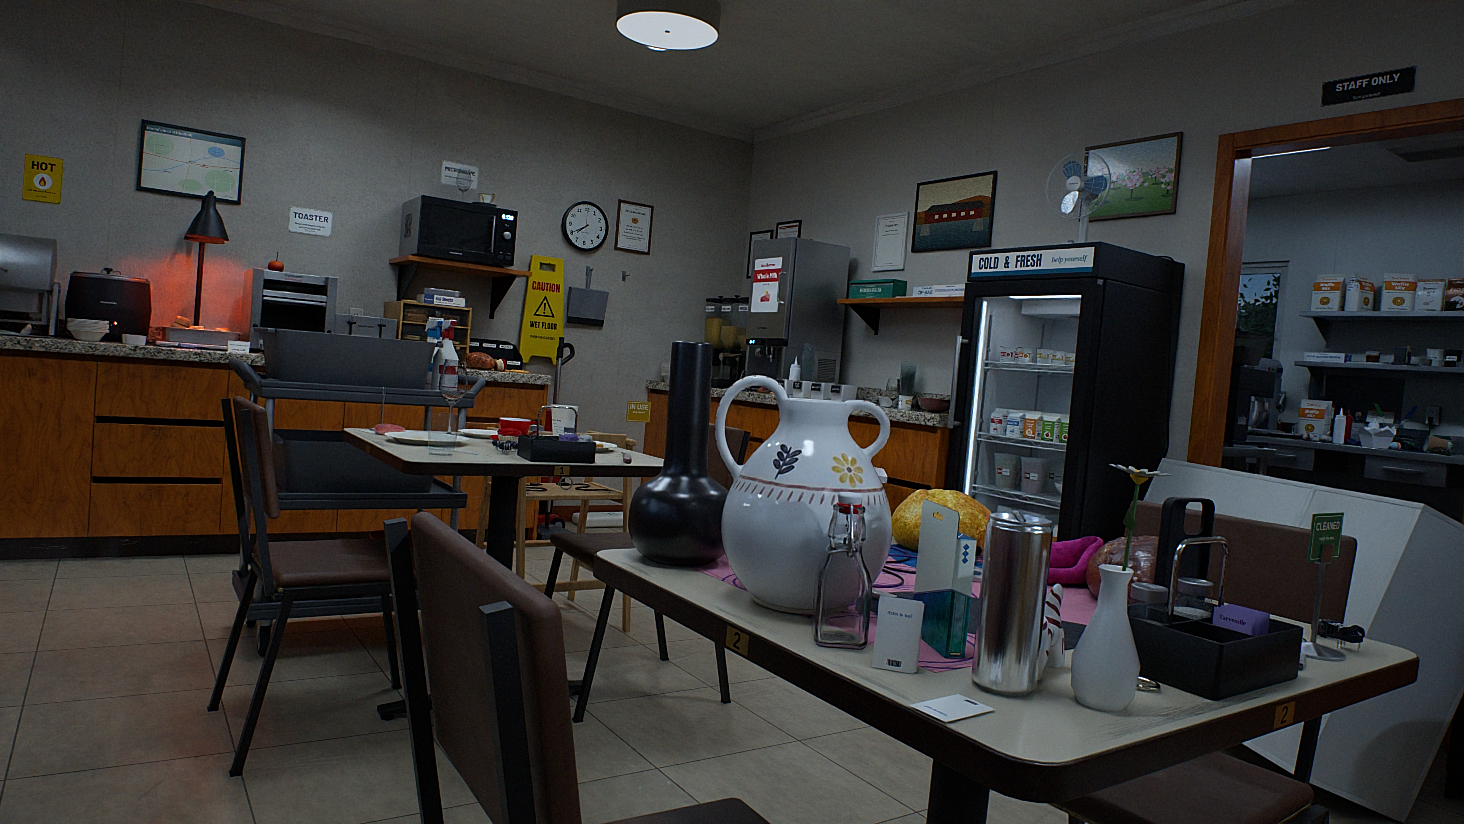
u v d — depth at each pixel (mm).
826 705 2852
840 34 4310
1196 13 3615
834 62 4704
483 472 2158
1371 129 3093
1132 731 744
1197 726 773
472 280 5208
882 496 1034
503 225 4842
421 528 912
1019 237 4334
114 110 4188
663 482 1227
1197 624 937
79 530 3690
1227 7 3520
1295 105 3312
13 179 3996
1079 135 4083
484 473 2160
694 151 5949
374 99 4831
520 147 5300
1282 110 3350
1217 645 837
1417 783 2292
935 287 4492
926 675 849
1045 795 666
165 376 3821
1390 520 2329
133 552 3864
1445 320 5302
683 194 5929
